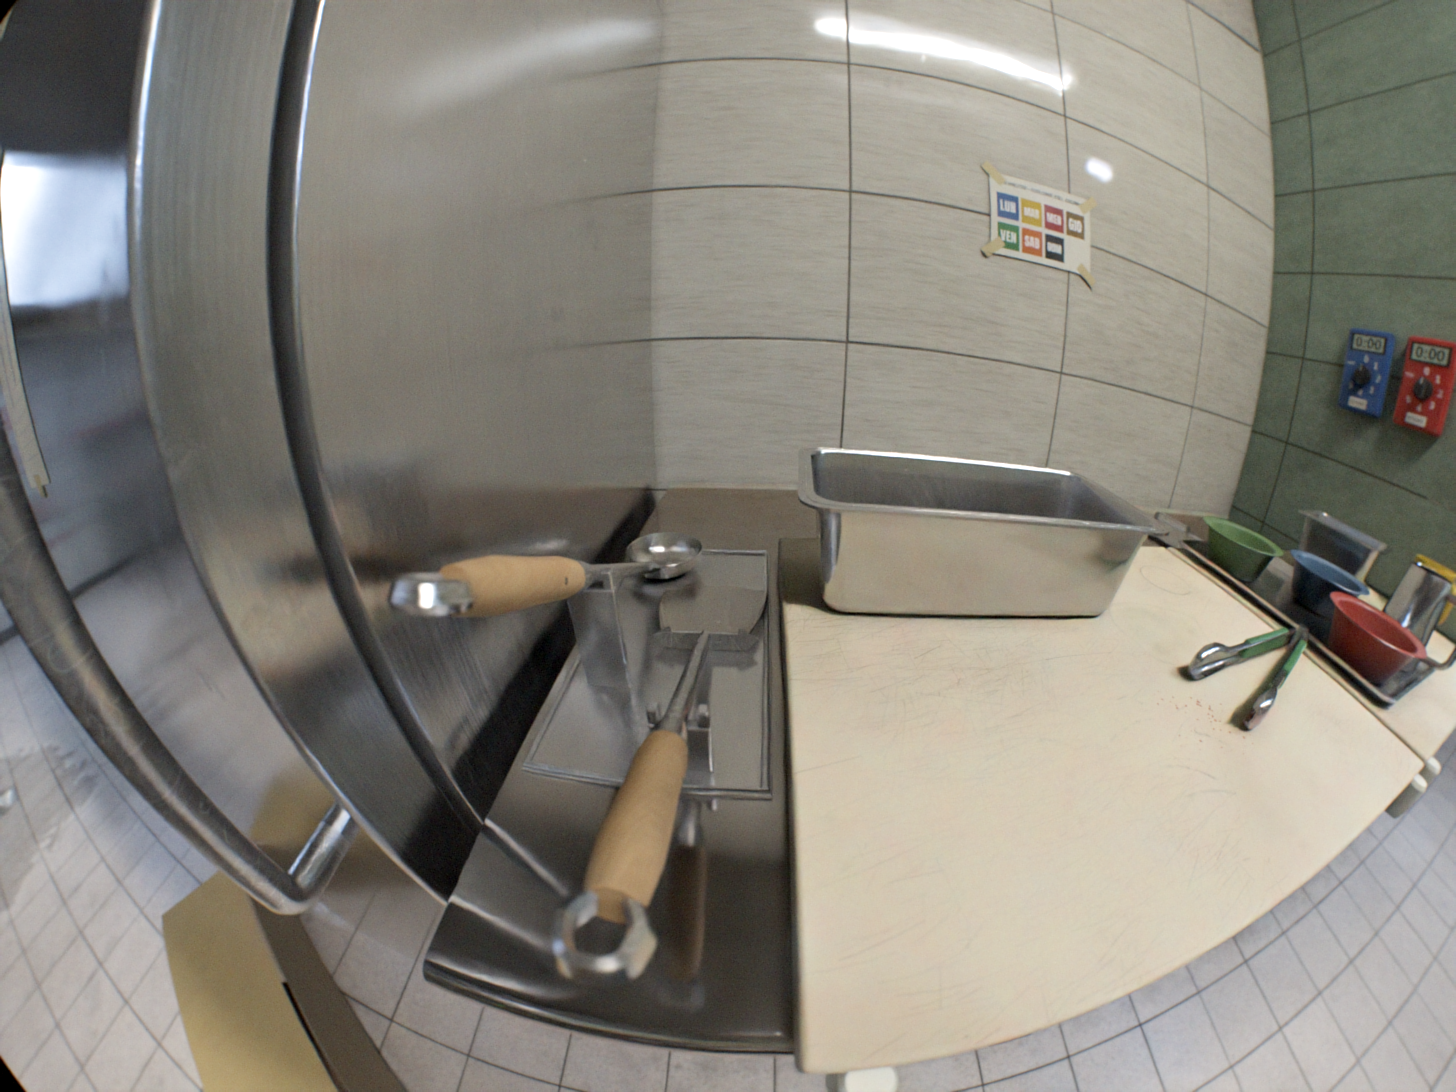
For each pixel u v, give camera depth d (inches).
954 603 13.01
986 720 9.45
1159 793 6.43
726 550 20.07
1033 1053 15.32
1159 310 22.10
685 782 9.27
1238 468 26.52
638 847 4.61
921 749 8.85
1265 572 15.52
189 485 2.58
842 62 17.20
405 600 4.50
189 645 3.46
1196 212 17.97
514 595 6.59
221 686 3.76
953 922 5.16
